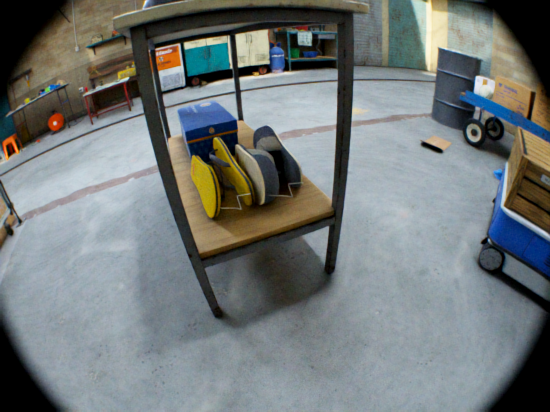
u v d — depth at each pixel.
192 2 0.282
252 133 1.149
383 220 1.024
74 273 0.848
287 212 0.685
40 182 1.620
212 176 0.641
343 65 0.462
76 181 1.522
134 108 3.166
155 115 0.380
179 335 0.671
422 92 3.185
